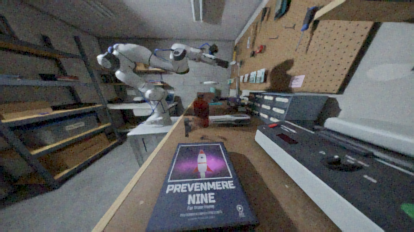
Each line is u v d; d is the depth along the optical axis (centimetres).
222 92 192.7
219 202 13.9
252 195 17.9
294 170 19.9
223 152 24.8
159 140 167.2
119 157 126.0
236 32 137.0
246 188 19.1
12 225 63.5
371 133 18.3
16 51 84.9
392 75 27.8
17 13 86.6
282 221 14.4
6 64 81.5
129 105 151.8
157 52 162.2
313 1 45.2
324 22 41.2
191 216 12.4
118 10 99.0
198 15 101.1
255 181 20.6
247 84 111.9
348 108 36.2
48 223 64.5
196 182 16.9
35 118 75.1
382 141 17.2
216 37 150.7
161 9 97.5
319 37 43.0
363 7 21.5
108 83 155.4
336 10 22.4
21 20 88.5
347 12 23.0
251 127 49.0
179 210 13.0
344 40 35.4
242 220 12.1
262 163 25.5
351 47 33.8
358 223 11.6
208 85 186.3
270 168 23.9
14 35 69.5
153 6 94.0
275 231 13.4
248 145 33.5
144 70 157.4
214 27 126.0
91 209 72.0
